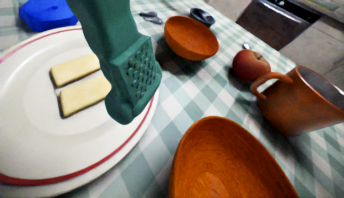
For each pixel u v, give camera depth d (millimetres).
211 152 151
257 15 1688
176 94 210
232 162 148
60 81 156
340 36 1252
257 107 246
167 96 202
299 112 194
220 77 274
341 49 1262
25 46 170
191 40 319
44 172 102
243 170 143
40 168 103
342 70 1280
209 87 244
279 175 127
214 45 281
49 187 97
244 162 145
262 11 1644
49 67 172
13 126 117
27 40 176
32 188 94
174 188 94
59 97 151
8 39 186
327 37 1308
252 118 224
